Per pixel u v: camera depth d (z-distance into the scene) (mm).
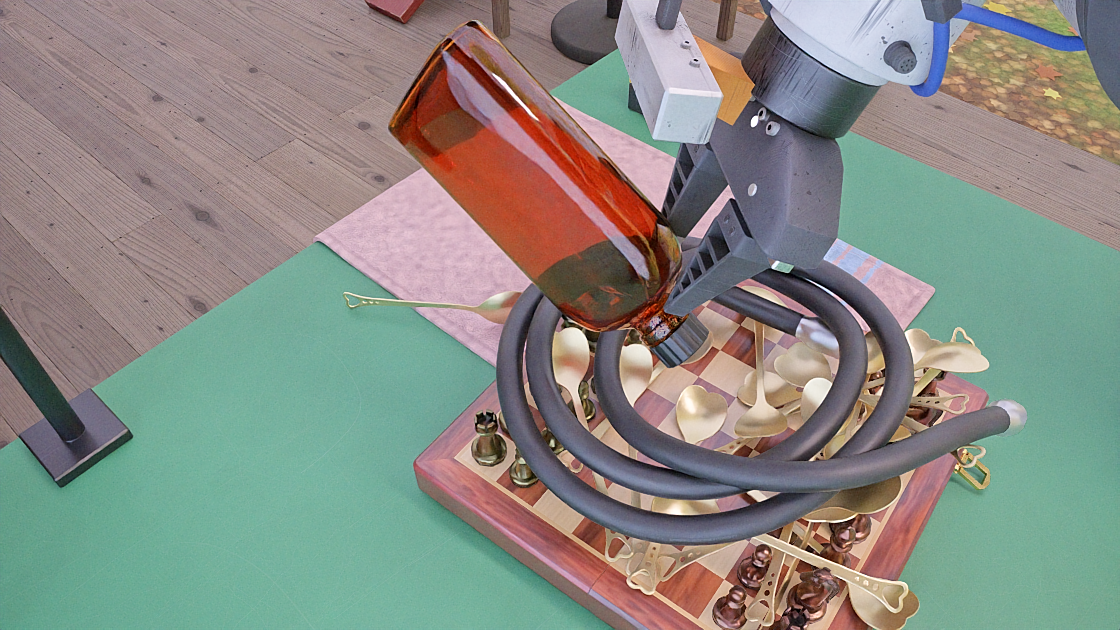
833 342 578
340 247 755
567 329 577
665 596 510
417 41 2759
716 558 527
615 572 520
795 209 362
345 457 613
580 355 578
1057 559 557
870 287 725
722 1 2677
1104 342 688
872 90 370
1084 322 703
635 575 519
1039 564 555
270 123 2449
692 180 451
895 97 2544
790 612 469
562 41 2677
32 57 2717
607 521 492
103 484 596
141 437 624
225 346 685
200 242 2104
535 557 531
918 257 756
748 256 400
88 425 617
